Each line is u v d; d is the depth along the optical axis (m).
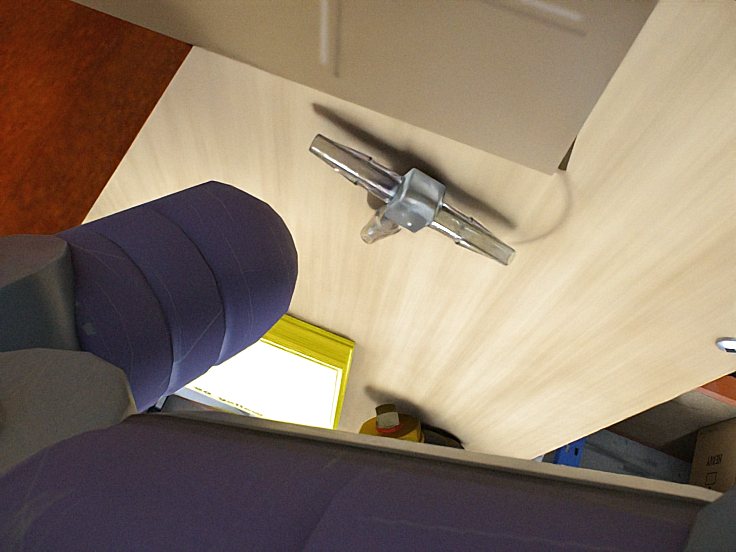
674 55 0.113
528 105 0.054
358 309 0.275
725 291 0.167
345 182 0.190
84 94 0.125
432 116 0.060
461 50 0.052
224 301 0.068
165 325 0.063
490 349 0.260
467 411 0.346
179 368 0.066
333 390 0.347
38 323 0.053
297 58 0.060
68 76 0.126
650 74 0.118
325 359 0.310
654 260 0.167
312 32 0.056
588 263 0.180
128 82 0.131
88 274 0.059
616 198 0.152
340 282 0.257
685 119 0.124
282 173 0.199
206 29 0.061
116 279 0.060
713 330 0.186
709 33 0.107
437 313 0.248
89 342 0.057
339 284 0.259
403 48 0.054
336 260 0.240
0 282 0.051
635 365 0.224
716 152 0.129
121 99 0.130
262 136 0.185
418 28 0.051
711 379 0.212
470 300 0.228
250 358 0.351
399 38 0.053
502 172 0.159
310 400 0.387
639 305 0.189
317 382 0.344
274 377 0.369
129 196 0.260
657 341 0.204
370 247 0.221
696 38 0.109
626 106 0.127
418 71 0.055
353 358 0.339
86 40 0.129
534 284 0.201
